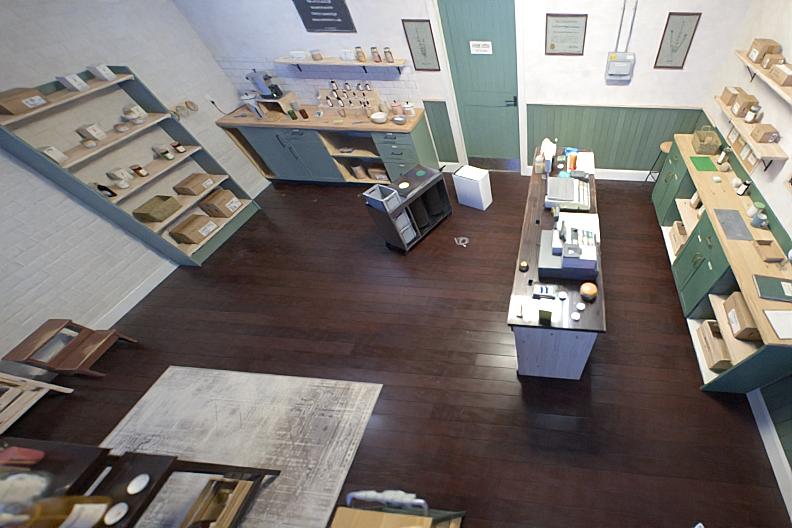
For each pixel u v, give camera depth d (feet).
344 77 11.868
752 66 7.820
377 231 12.214
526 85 11.558
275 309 9.835
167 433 7.490
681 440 7.362
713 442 7.331
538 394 8.075
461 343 9.036
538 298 6.308
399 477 6.902
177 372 8.482
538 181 9.057
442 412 7.794
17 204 7.655
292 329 9.361
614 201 13.413
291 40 11.027
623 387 8.184
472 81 11.899
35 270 7.993
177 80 10.664
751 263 6.927
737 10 9.335
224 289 10.364
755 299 6.287
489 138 13.757
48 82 7.987
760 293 6.290
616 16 9.698
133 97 9.516
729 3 9.223
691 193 10.465
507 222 12.537
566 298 6.322
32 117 7.783
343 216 12.824
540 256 6.580
